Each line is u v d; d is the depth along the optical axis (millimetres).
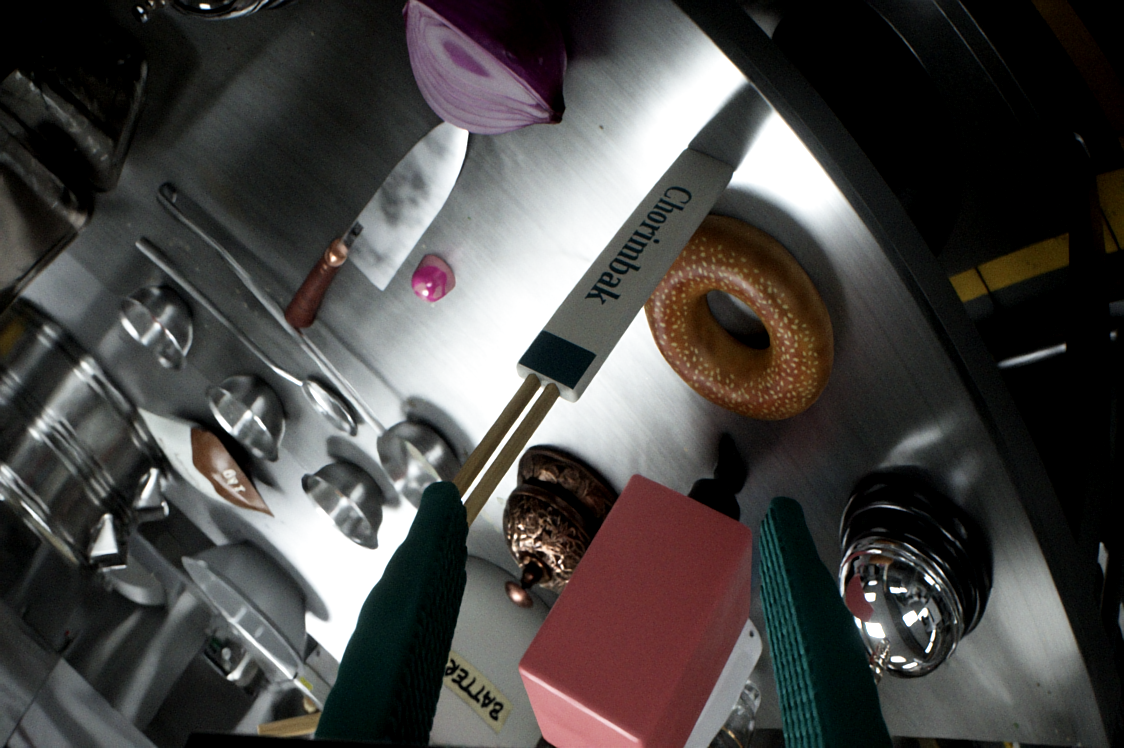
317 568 1331
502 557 808
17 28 294
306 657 2694
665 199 280
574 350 265
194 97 476
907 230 263
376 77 371
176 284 778
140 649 3269
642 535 416
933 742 1527
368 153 436
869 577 359
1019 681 372
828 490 403
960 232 626
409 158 408
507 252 439
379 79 372
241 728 3399
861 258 269
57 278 993
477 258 462
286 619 1450
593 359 262
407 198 440
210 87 456
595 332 265
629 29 253
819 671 116
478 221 432
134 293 778
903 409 315
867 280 275
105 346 1115
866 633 370
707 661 414
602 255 277
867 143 632
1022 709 385
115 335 1043
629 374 457
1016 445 287
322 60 380
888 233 258
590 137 324
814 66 602
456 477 261
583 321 268
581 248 396
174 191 607
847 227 262
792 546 138
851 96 598
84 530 1306
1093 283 393
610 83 287
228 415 900
